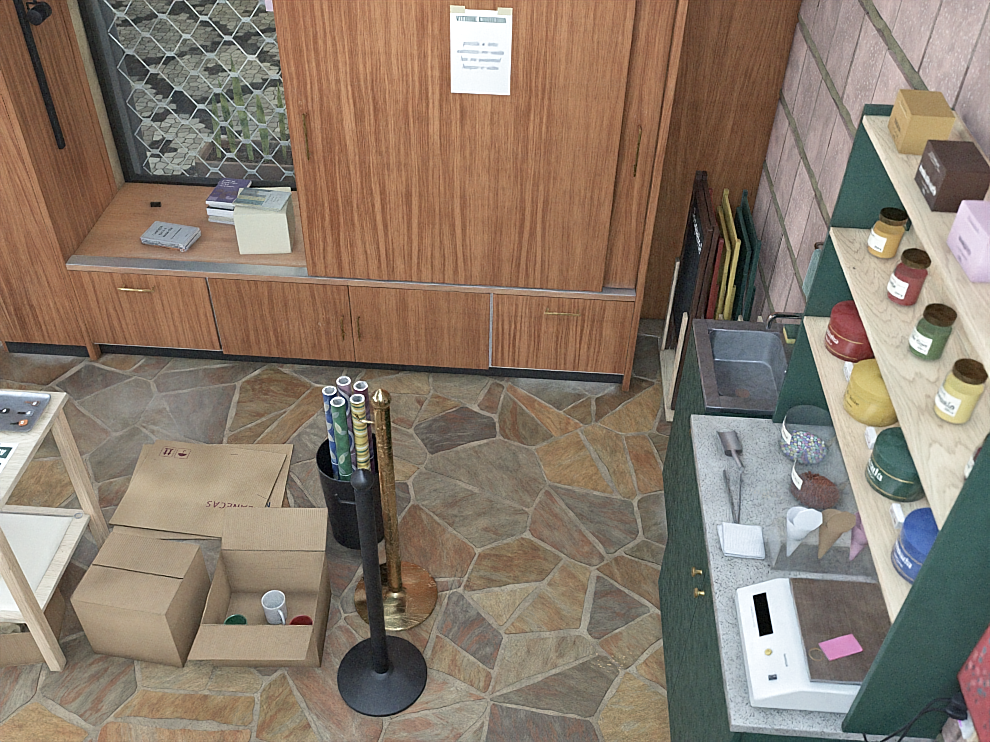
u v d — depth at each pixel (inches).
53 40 149.95
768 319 116.83
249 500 146.39
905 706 78.75
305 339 165.18
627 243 150.02
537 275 153.51
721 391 125.40
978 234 65.40
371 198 146.20
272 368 170.86
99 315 164.76
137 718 119.76
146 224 167.91
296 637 117.45
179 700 121.63
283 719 119.96
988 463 60.02
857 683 80.69
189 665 125.44
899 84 101.36
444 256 152.31
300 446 156.26
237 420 160.57
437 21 127.58
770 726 82.38
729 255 145.17
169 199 174.42
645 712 121.63
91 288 160.97
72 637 128.39
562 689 123.87
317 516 129.80
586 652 128.12
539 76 131.65
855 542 93.19
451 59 130.88
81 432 157.72
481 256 151.83
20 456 110.99
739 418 111.67
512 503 147.95
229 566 130.11
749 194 165.16
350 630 129.97
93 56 162.91
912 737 81.82
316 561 129.44
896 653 73.97
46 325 167.07
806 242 132.96
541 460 154.95
